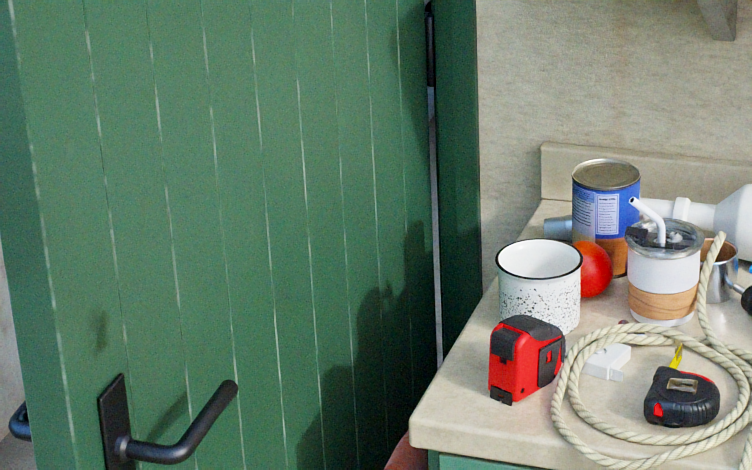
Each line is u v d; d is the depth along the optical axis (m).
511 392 1.798
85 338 1.439
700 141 2.131
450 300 2.332
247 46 1.678
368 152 2.033
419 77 2.178
